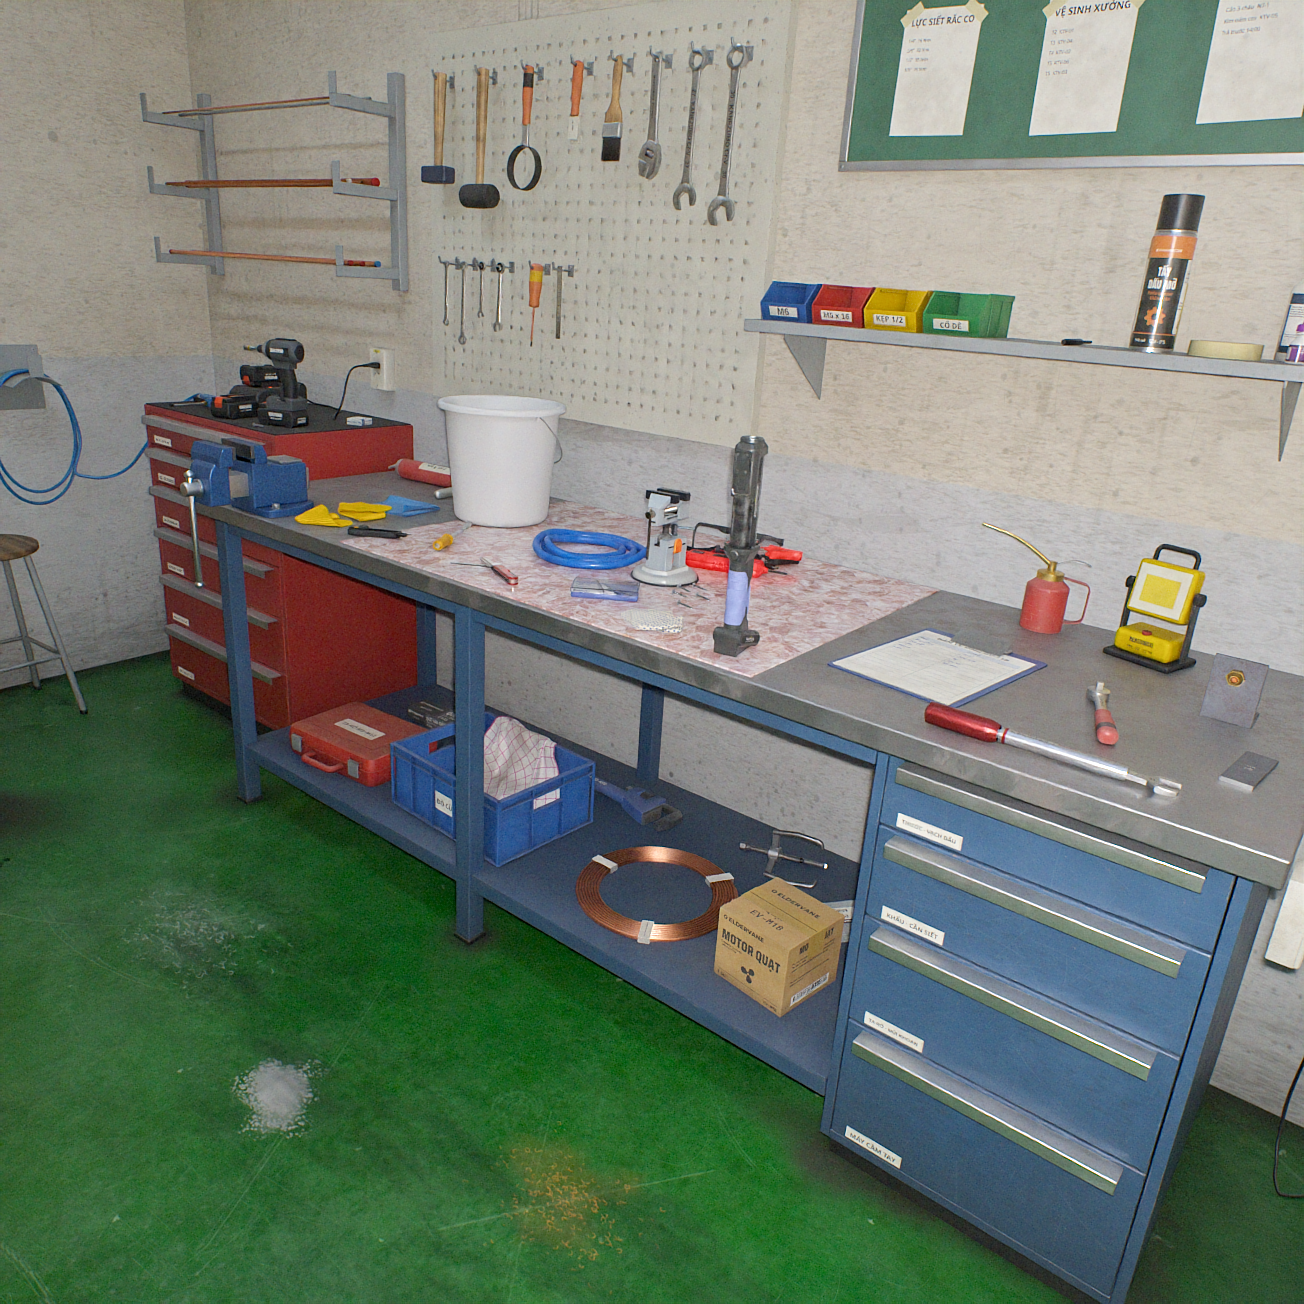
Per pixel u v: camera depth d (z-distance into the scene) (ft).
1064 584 6.069
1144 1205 4.576
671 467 8.135
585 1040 6.565
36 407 10.690
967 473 6.623
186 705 11.050
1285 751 4.646
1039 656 5.702
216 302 11.733
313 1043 6.389
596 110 7.674
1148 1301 5.072
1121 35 5.477
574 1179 5.546
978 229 6.229
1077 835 4.254
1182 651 5.582
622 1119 5.965
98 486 11.411
